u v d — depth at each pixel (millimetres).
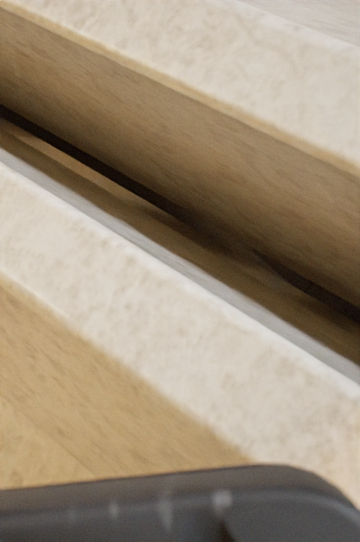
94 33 378
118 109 428
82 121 492
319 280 449
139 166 493
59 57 419
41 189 368
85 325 336
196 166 423
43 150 514
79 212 356
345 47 324
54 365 368
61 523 99
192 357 312
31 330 365
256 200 406
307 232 397
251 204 416
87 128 498
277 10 352
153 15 367
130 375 322
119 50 370
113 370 328
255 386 298
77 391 366
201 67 348
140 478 121
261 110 330
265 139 335
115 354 326
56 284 347
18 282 356
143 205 489
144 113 406
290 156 333
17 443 436
